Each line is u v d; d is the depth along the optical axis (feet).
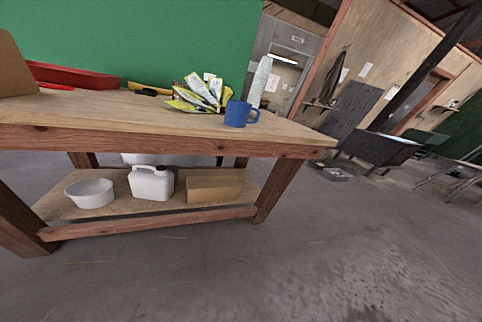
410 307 2.564
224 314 2.061
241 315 2.083
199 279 2.367
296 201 4.629
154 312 1.955
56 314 1.792
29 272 2.077
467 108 11.052
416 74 6.260
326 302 2.404
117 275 2.224
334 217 4.287
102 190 2.389
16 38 2.224
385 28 6.435
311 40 10.002
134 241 2.699
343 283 2.714
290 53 15.308
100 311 1.877
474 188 8.966
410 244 3.888
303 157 2.169
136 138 1.353
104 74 2.527
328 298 2.459
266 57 2.440
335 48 6.433
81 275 2.150
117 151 1.385
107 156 4.922
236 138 1.597
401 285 2.877
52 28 2.254
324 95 7.108
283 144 1.891
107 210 2.472
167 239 2.840
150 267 2.390
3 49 1.166
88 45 2.465
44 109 1.105
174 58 2.876
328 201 4.946
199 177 3.006
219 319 2.008
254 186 3.866
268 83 21.515
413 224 4.677
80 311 1.847
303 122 8.646
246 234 3.254
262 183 5.185
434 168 11.529
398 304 2.571
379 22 6.216
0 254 2.193
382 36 6.623
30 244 2.029
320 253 3.172
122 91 2.431
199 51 2.910
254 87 2.688
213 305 2.123
